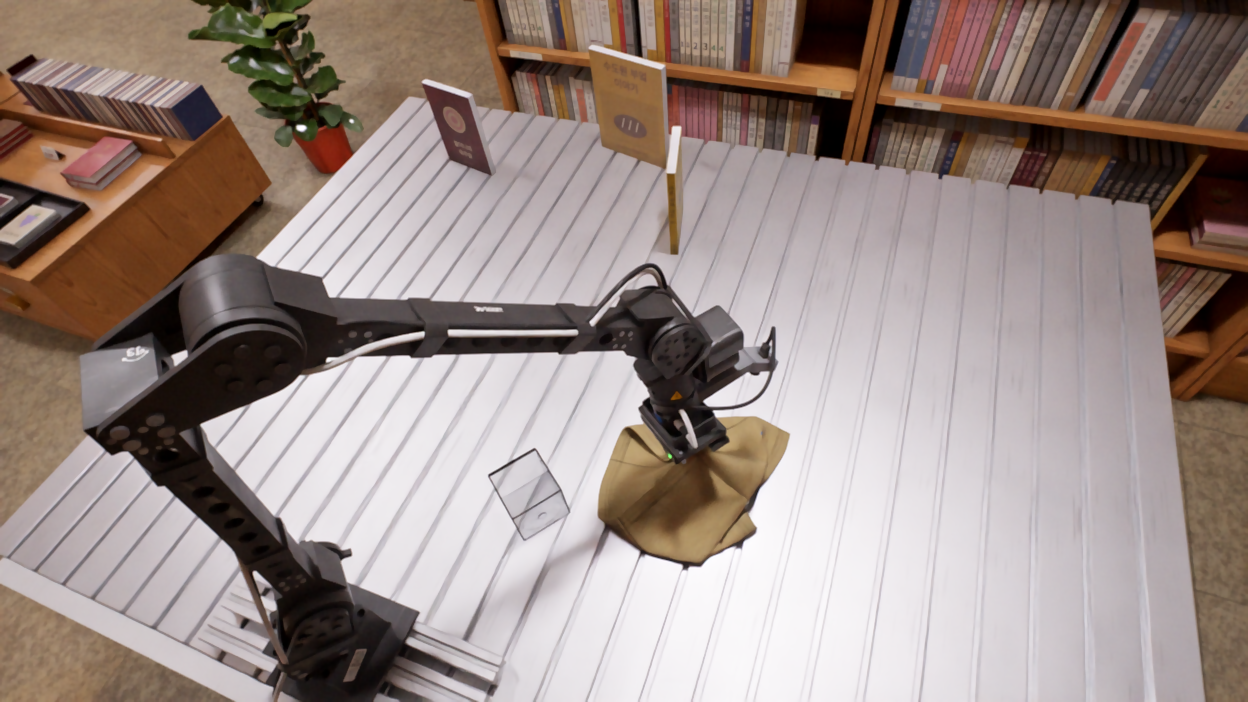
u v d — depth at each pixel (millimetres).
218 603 913
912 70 1358
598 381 1079
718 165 1383
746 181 1357
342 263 1308
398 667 813
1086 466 920
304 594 678
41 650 1608
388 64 3168
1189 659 765
